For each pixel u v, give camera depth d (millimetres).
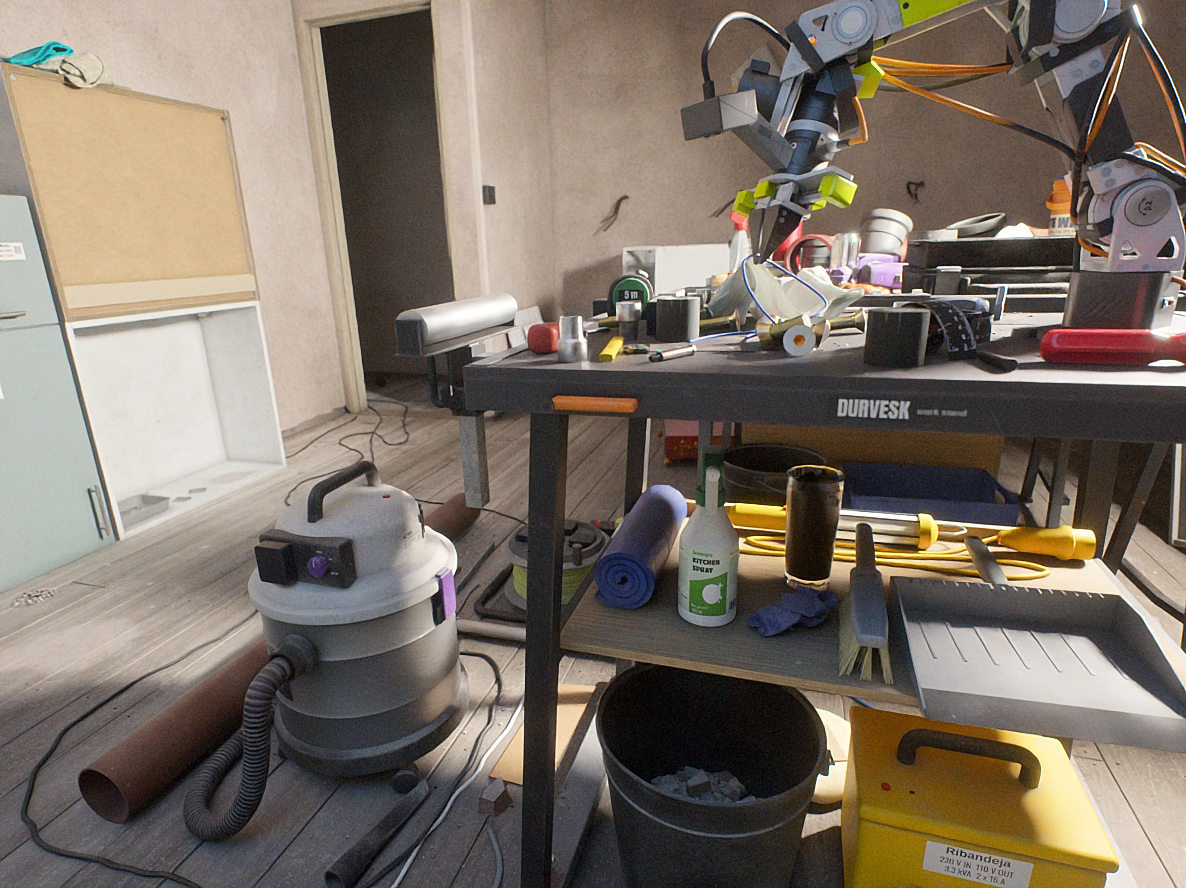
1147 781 1134
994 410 539
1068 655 747
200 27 2824
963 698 681
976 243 1231
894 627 807
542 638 783
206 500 2576
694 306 781
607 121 3959
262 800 1161
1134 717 646
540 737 824
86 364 2422
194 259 2464
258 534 2270
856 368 599
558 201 4191
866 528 916
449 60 3129
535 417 709
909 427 563
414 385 4670
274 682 1005
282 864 1038
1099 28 641
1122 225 675
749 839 811
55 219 2004
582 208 4157
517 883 993
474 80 3142
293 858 1047
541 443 715
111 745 1306
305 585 1072
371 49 4282
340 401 3860
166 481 2766
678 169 3913
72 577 2009
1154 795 1106
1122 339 564
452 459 3000
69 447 2075
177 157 2369
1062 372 552
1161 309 690
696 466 2791
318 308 3631
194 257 2463
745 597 899
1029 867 785
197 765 1247
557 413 663
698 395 612
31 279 1943
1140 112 3188
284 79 3287
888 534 1010
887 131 3532
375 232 4658
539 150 3945
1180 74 3103
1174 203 658
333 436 3446
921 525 996
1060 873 775
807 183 734
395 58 4250
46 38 2266
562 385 652
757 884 852
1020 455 2783
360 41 4289
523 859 890
